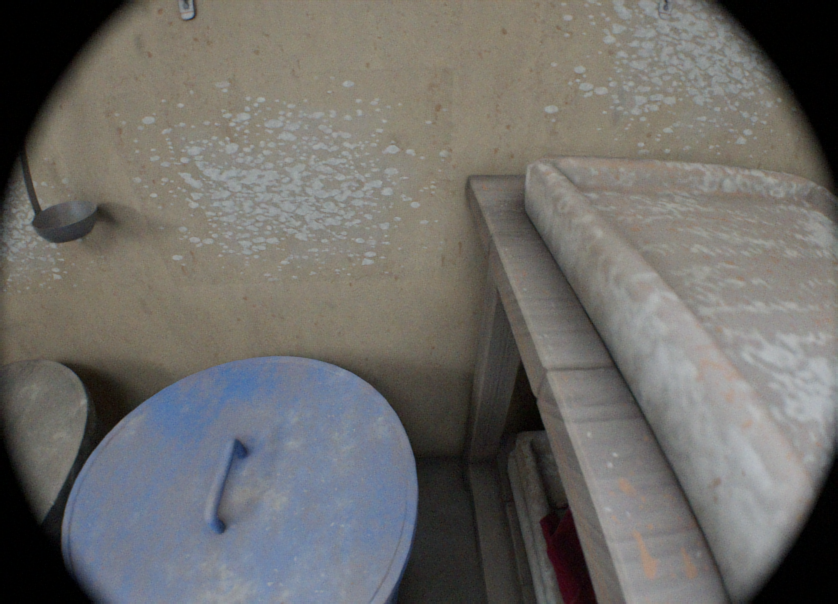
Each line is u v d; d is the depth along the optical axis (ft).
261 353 2.346
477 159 1.635
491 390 2.160
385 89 1.438
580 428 0.662
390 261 1.953
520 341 0.950
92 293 1.985
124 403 2.636
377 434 1.687
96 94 1.336
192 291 2.017
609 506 0.552
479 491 2.536
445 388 2.644
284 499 1.453
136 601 1.114
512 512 2.357
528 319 0.899
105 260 1.854
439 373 2.538
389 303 2.132
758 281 0.841
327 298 2.090
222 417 1.750
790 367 0.622
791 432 0.515
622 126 1.551
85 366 2.368
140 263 1.882
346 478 1.526
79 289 1.961
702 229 1.048
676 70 1.389
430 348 2.380
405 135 1.557
